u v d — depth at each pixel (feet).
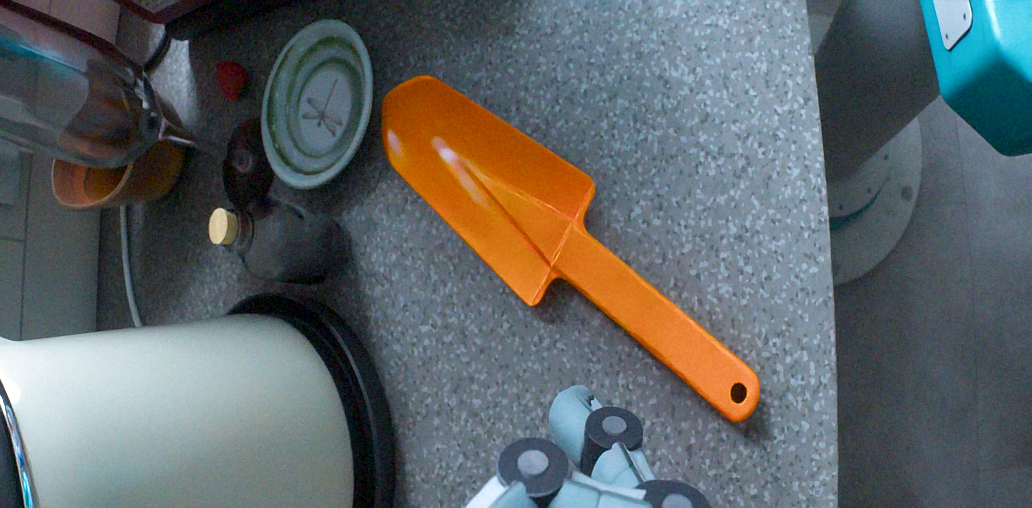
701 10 0.969
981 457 3.033
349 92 1.165
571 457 0.488
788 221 0.897
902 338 3.277
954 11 0.923
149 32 1.468
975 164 3.177
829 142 2.614
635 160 0.989
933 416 3.167
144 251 1.392
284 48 1.174
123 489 0.583
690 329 0.877
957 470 3.081
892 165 3.241
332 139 1.169
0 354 0.561
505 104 1.077
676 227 0.958
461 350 1.068
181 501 0.655
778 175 0.908
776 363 0.887
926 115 3.309
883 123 2.135
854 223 3.302
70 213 1.371
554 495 0.315
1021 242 3.038
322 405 0.967
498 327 1.048
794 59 0.910
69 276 1.363
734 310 0.916
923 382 3.207
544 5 1.068
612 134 1.006
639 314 0.905
